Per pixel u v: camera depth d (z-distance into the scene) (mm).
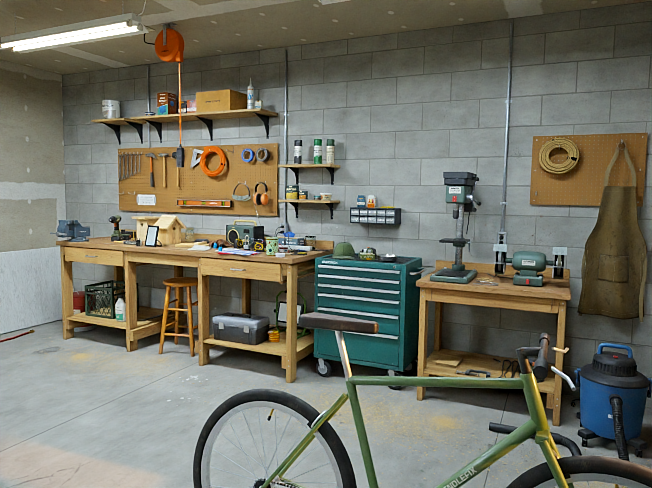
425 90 3693
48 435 2764
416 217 3792
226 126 4451
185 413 3066
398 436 2813
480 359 3533
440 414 3104
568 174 3314
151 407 3144
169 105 4497
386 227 3897
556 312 2920
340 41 3943
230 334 3856
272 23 3590
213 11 3369
